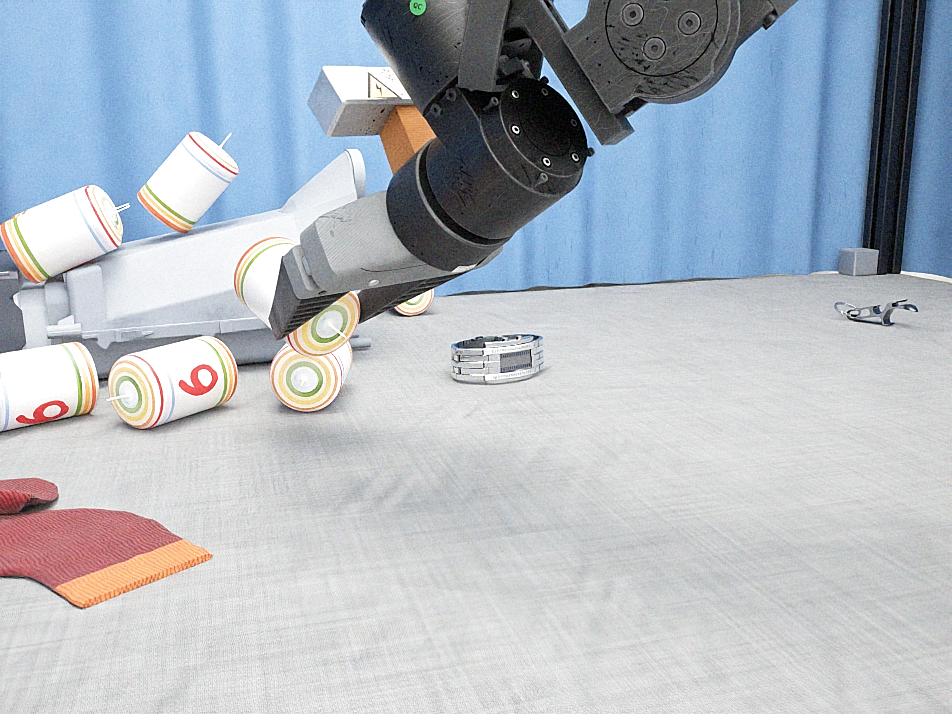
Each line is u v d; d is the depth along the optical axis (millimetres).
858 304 1064
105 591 388
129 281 741
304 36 1053
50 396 621
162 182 769
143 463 556
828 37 1250
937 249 1281
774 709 307
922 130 1276
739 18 348
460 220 413
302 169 1080
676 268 1273
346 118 436
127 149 1038
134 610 378
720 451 564
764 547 429
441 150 407
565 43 359
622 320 987
